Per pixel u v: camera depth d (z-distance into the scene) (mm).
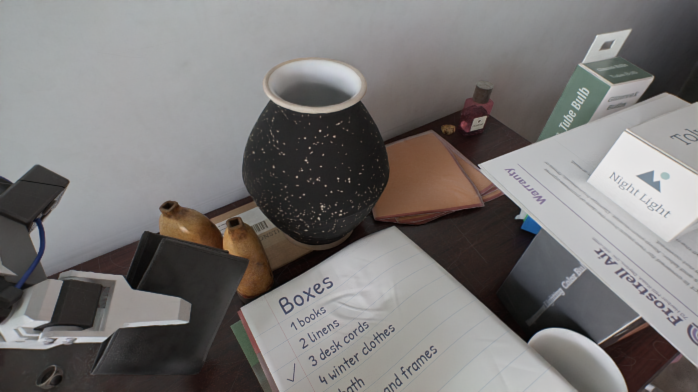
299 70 398
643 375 398
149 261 308
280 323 388
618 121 393
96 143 415
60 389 383
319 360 363
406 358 351
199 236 420
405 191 564
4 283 233
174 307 282
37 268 247
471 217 542
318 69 402
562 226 297
